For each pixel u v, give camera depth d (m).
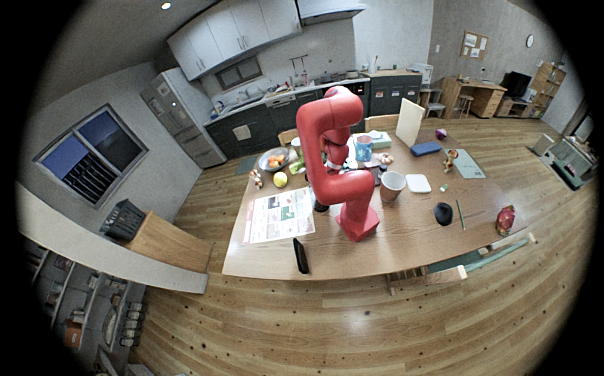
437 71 1.659
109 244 0.452
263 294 1.007
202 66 1.466
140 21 0.497
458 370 0.329
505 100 1.373
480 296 0.559
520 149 1.116
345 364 0.590
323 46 1.624
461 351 0.401
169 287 0.768
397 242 0.458
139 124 1.353
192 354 0.682
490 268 0.633
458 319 0.542
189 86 1.651
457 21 0.958
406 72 1.529
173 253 0.936
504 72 1.201
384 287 0.859
